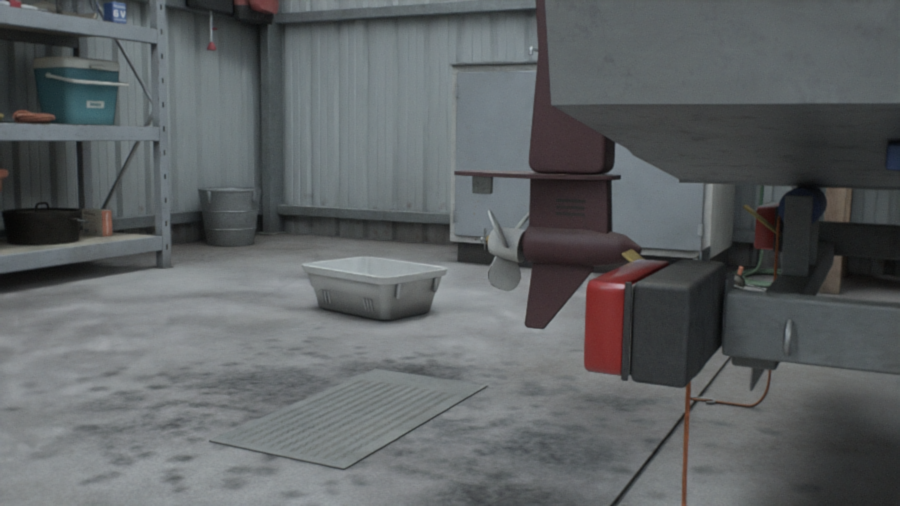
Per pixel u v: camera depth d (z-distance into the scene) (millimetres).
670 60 861
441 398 1949
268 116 5100
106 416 1802
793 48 803
